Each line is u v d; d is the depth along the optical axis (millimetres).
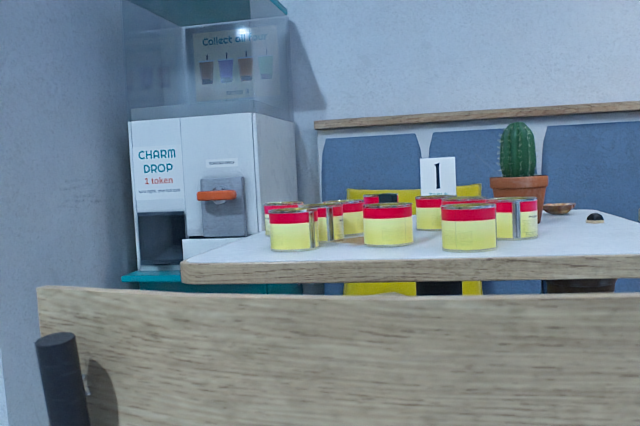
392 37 1730
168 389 296
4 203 1188
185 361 290
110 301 307
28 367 1238
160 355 296
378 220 767
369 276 678
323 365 269
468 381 254
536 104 1665
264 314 275
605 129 1575
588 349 244
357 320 263
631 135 1562
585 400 246
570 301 244
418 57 1719
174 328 291
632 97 1613
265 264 700
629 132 1563
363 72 1754
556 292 1286
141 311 299
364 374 264
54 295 324
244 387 281
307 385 272
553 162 1601
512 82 1673
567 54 1638
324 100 1783
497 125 1631
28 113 1266
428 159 1172
